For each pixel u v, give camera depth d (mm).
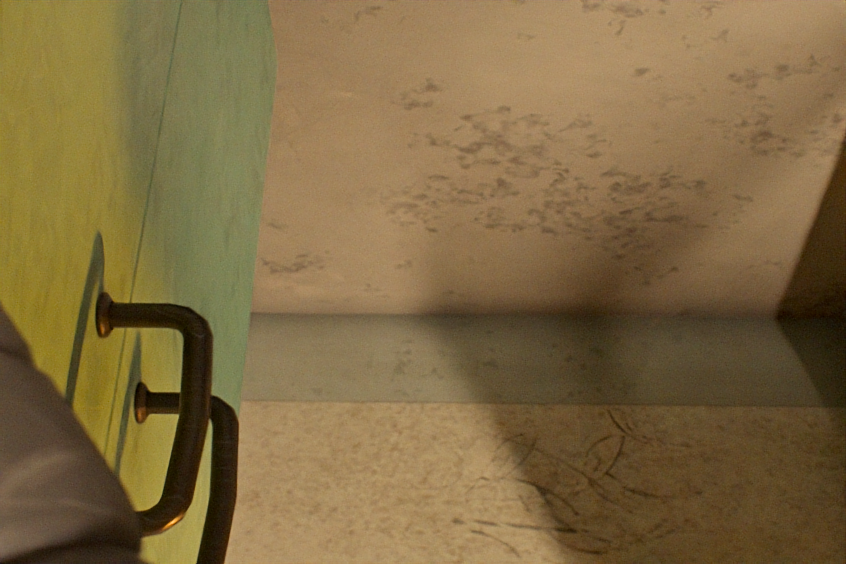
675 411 1563
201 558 602
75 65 540
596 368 1595
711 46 1233
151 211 673
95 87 569
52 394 64
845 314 1583
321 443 1551
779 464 1523
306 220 1481
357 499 1512
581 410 1566
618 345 1611
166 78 704
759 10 1193
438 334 1625
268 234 1506
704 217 1458
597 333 1621
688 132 1337
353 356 1611
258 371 1603
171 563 729
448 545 1479
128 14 623
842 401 1563
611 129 1336
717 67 1257
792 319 1625
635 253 1520
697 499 1502
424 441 1549
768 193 1419
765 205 1437
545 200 1439
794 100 1293
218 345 862
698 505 1498
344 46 1245
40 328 498
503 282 1577
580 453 1536
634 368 1593
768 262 1528
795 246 1500
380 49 1247
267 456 1543
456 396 1579
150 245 672
